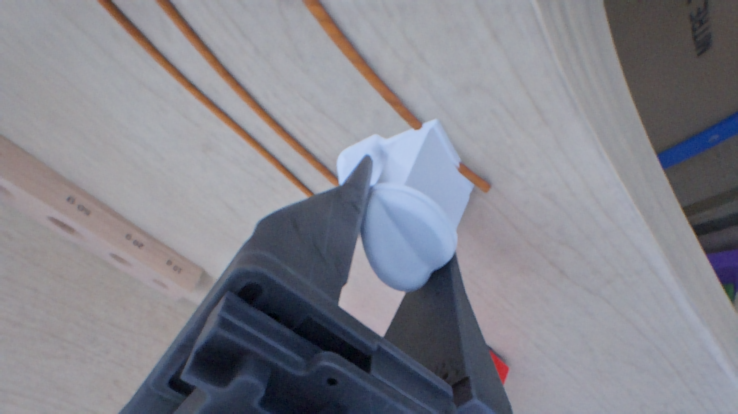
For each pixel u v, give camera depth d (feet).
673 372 0.707
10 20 0.611
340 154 0.535
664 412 0.854
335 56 0.423
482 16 0.350
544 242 0.541
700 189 1.883
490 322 0.780
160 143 0.673
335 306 0.285
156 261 1.047
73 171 0.894
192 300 1.434
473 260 0.630
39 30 0.596
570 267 0.566
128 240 1.008
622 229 0.478
